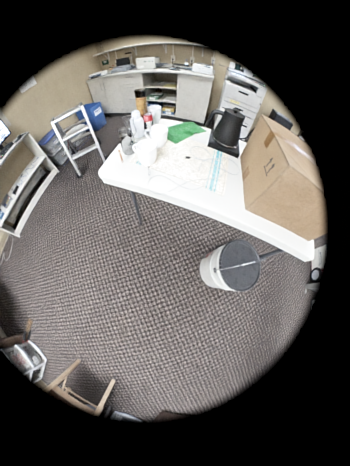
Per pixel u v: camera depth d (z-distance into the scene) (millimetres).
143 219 1259
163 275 1054
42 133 1402
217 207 430
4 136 792
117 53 1213
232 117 380
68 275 1125
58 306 1017
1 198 1167
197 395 595
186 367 738
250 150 401
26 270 1181
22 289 1097
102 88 1619
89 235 1257
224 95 1094
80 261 1167
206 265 892
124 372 764
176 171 501
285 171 202
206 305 922
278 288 843
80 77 1356
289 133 243
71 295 1052
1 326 900
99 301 1019
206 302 931
